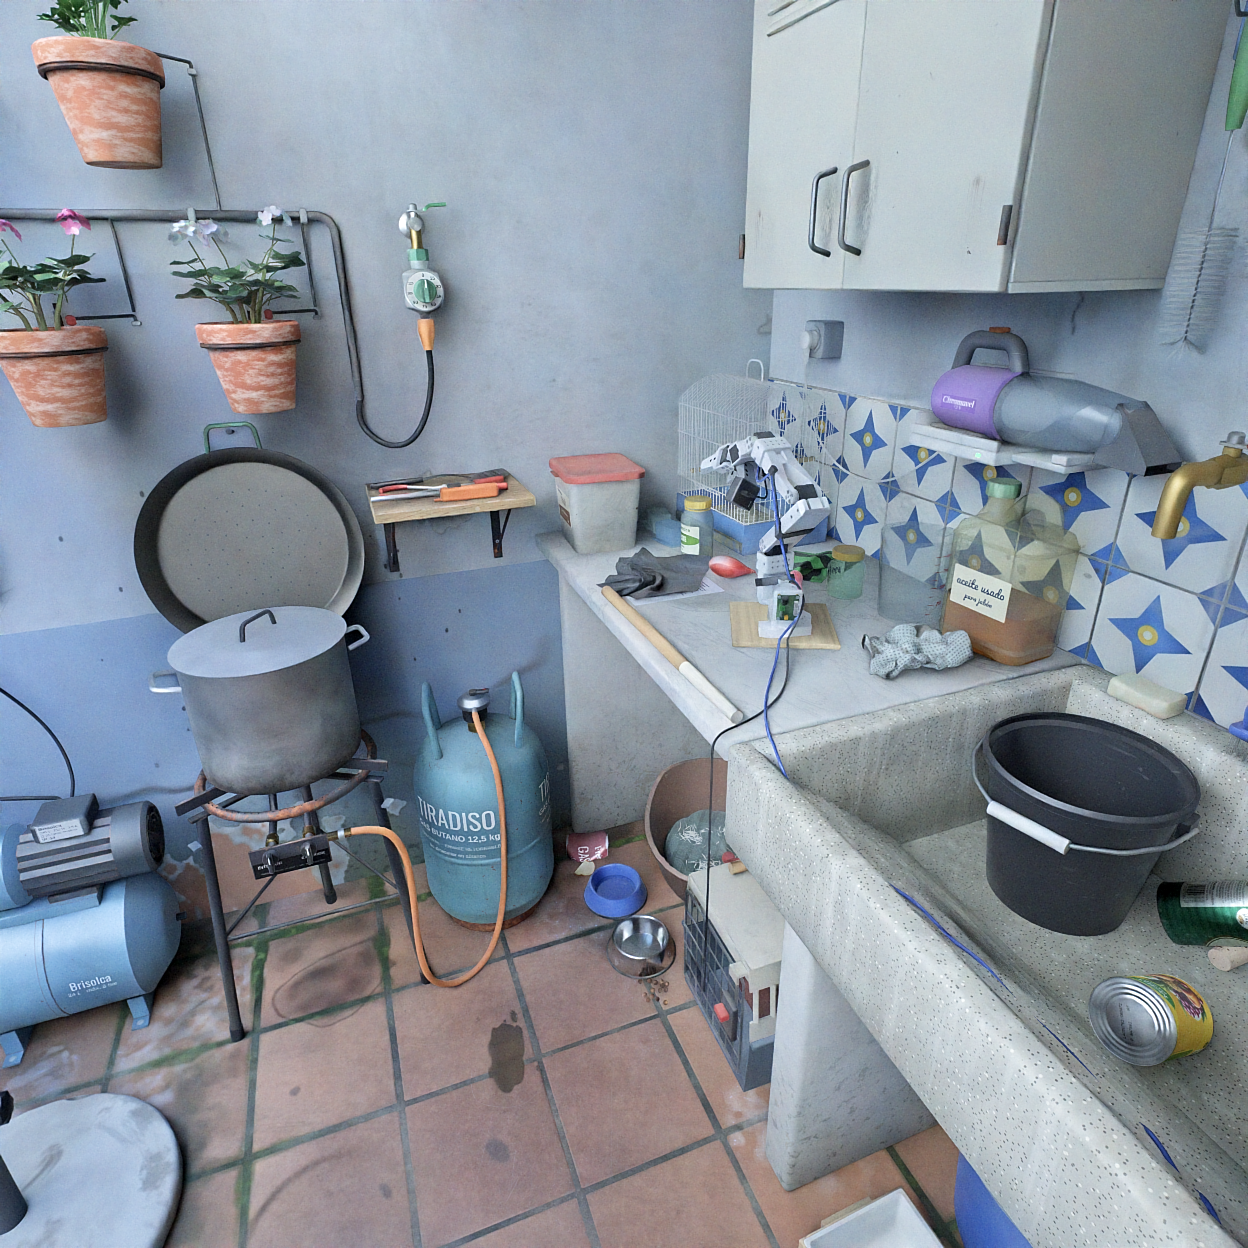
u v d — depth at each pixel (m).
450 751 1.652
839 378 1.600
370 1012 1.602
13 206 1.258
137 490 1.470
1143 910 0.979
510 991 1.642
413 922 1.488
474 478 1.619
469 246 1.517
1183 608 0.995
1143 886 1.016
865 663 1.155
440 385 1.593
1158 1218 0.479
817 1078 1.171
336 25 1.320
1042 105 0.814
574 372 1.681
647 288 1.671
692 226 1.656
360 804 1.882
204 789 1.426
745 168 1.651
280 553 1.566
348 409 1.548
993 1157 0.613
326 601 1.620
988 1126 0.613
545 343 1.637
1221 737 0.958
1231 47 0.859
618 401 1.740
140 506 1.481
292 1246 1.215
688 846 1.980
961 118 0.890
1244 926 0.851
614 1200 1.268
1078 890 0.903
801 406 1.670
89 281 1.285
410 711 1.838
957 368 1.177
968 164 0.891
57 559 1.465
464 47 1.395
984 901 0.997
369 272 1.473
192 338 1.411
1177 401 0.973
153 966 1.545
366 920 1.831
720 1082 1.450
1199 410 0.950
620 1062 1.490
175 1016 1.601
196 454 1.482
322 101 1.351
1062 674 1.114
